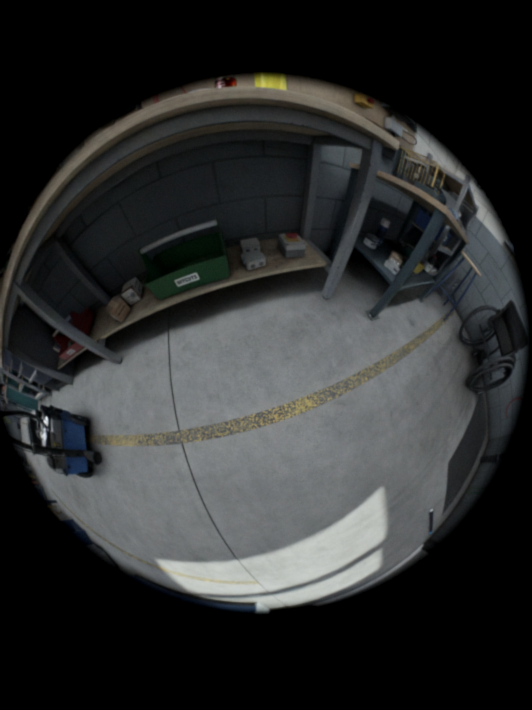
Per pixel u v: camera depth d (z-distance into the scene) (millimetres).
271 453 498
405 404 518
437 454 325
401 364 609
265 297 811
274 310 772
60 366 464
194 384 626
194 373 647
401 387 558
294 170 414
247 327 735
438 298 835
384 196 501
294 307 776
